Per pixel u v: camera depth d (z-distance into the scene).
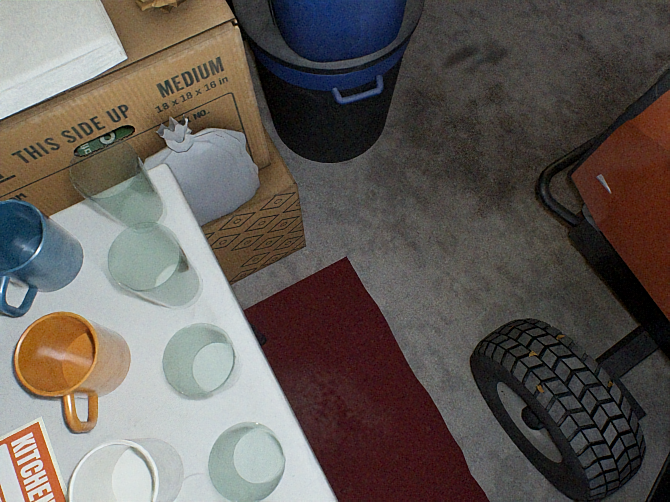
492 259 1.440
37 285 0.610
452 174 1.513
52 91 0.648
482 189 1.500
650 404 1.330
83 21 0.643
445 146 1.539
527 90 1.596
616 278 1.105
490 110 1.575
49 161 0.738
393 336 1.370
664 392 1.339
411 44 1.643
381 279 1.422
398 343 1.372
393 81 1.276
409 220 1.472
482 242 1.454
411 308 1.399
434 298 1.407
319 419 1.309
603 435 0.957
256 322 1.379
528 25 1.665
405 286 1.416
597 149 0.869
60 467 0.586
